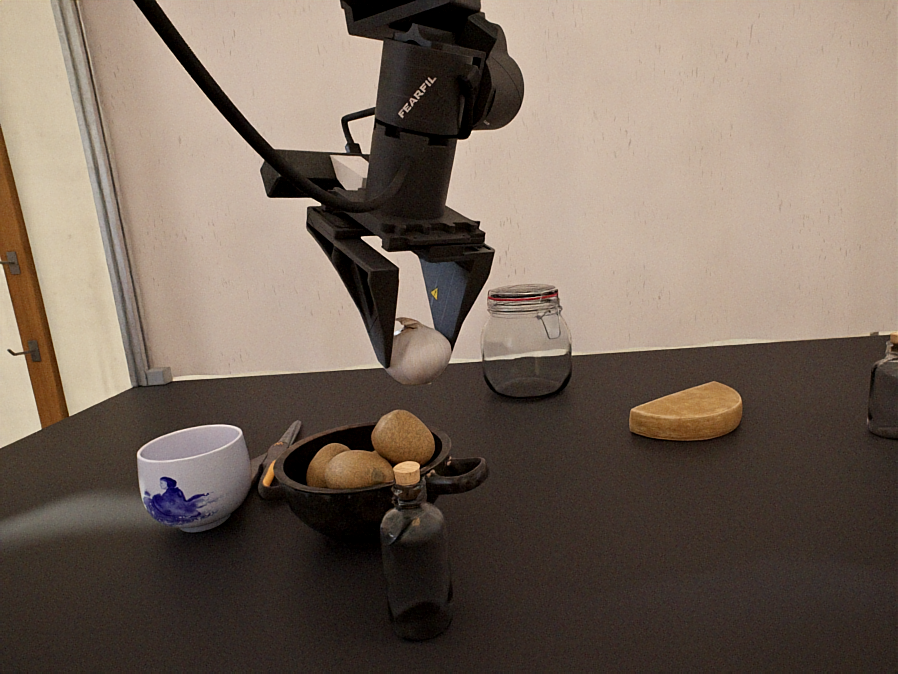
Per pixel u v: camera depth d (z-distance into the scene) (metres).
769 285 0.948
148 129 0.944
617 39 0.889
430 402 0.766
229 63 0.919
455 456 0.581
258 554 0.427
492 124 0.418
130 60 0.923
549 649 0.311
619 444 0.579
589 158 0.915
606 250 0.943
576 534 0.421
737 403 0.590
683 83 0.886
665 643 0.309
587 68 0.891
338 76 0.920
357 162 0.448
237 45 0.908
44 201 1.129
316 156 0.440
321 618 0.350
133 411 0.830
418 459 0.411
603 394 0.743
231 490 0.457
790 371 0.778
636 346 0.981
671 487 0.481
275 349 1.010
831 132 0.890
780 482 0.475
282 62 0.900
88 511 0.521
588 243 0.940
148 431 0.734
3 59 1.080
